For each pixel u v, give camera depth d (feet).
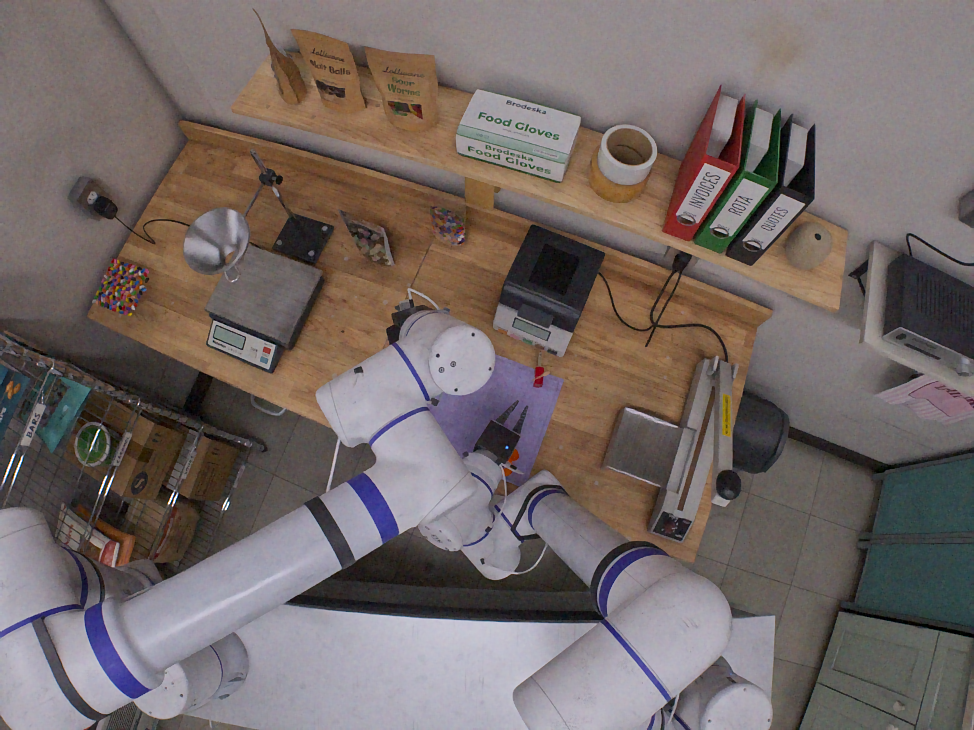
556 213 4.578
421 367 2.604
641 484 4.380
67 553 2.165
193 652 1.977
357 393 2.548
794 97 2.560
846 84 2.324
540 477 3.939
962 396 3.842
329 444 7.343
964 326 2.869
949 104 2.106
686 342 4.699
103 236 4.724
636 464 4.258
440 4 2.881
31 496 4.670
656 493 4.360
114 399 5.006
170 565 6.868
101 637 1.752
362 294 4.811
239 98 3.544
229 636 4.026
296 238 4.918
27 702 1.561
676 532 4.114
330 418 2.517
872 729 4.750
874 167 2.713
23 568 1.772
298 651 4.114
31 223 3.818
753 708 3.158
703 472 4.162
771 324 4.852
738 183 2.588
